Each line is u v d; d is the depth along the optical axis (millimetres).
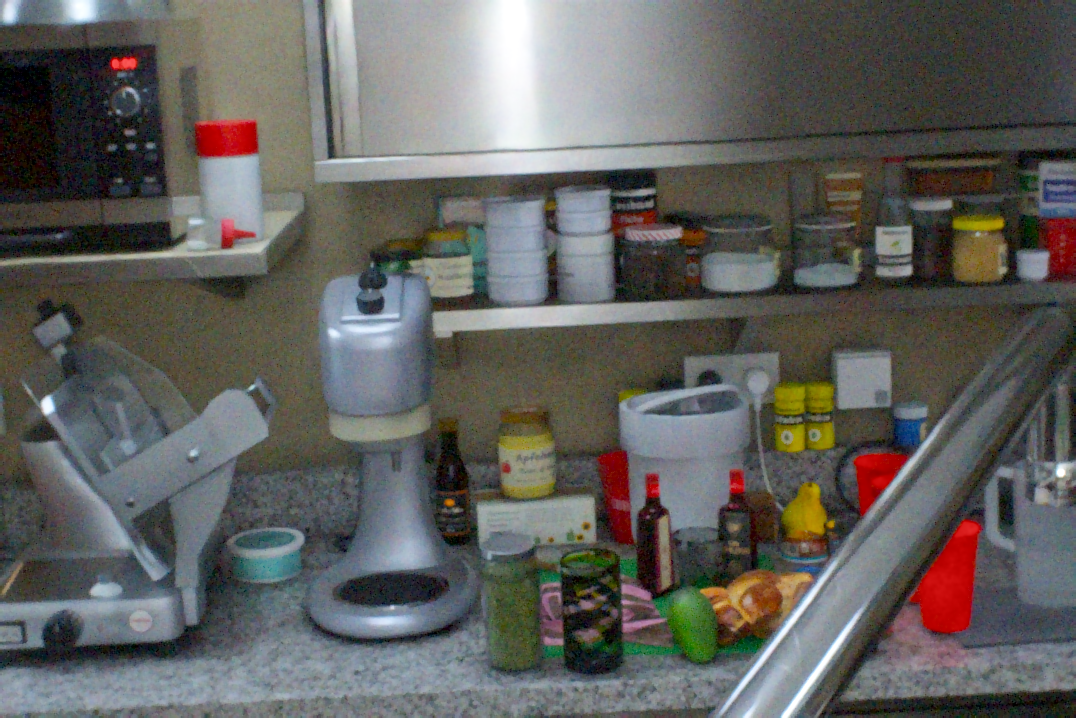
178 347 2984
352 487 2989
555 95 2523
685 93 2526
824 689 635
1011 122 2571
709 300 2712
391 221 2951
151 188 2463
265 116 2914
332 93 2517
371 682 2345
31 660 2482
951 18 2542
